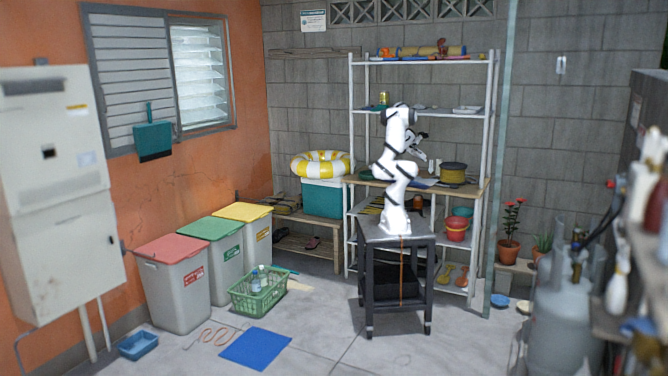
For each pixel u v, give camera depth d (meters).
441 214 3.194
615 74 2.462
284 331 2.621
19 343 2.067
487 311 2.668
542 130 2.723
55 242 1.953
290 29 3.345
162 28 2.563
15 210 1.772
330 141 3.458
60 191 1.934
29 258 1.857
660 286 0.833
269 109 3.644
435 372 2.248
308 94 3.431
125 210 2.525
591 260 2.130
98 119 2.279
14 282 1.918
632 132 2.237
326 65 3.291
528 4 2.566
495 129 2.853
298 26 3.306
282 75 3.494
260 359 2.367
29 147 1.793
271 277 3.267
